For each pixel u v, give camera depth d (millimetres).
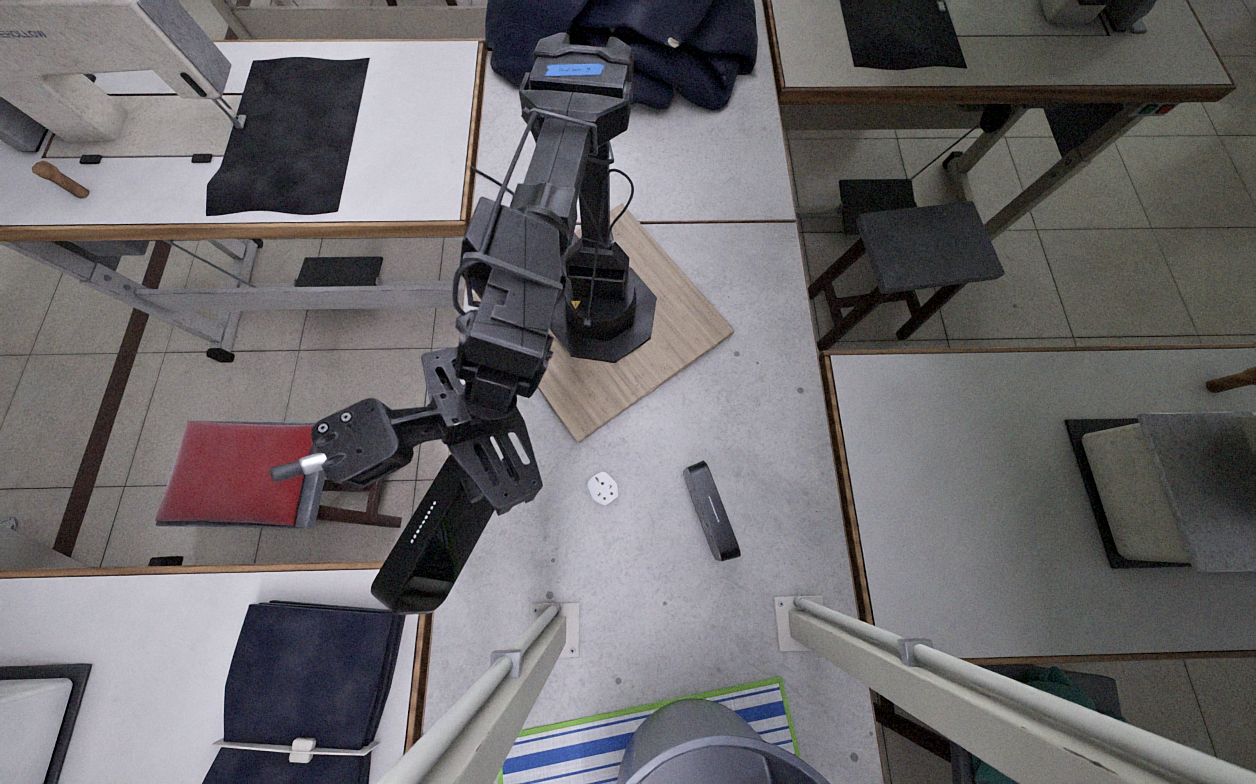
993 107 1261
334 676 631
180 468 1018
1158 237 1812
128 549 1420
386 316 1669
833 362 826
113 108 953
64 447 1512
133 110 982
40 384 1576
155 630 684
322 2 2151
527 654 481
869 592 749
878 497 755
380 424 282
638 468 765
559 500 748
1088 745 260
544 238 300
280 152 941
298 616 652
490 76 1023
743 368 821
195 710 654
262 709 623
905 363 827
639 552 725
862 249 1373
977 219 1285
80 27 744
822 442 782
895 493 758
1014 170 1903
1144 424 667
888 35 1052
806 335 842
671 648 685
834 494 756
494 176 941
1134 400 811
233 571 711
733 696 665
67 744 637
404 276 1719
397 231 921
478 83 1019
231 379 1590
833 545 732
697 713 590
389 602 378
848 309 1700
